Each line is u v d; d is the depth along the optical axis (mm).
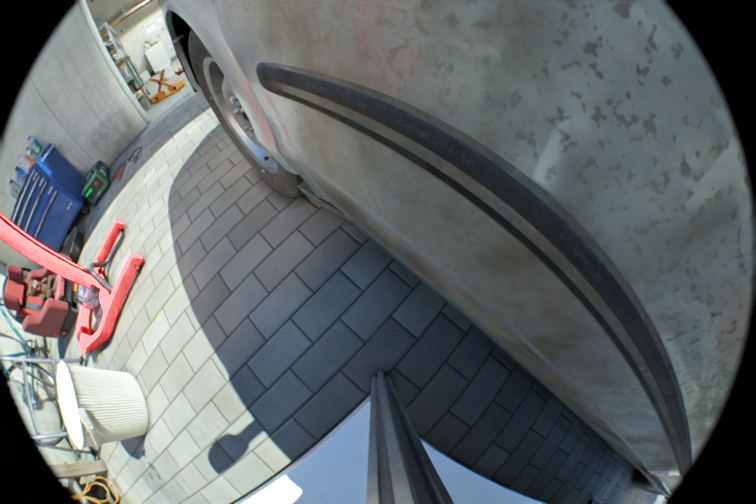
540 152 68
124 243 682
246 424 446
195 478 323
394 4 55
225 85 390
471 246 148
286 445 430
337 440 275
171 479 289
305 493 224
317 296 602
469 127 86
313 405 483
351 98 115
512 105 63
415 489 63
